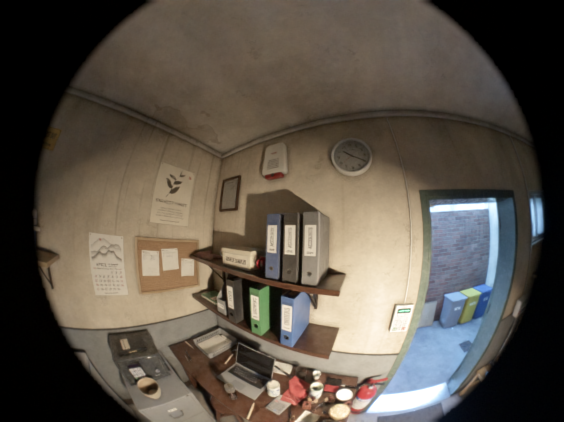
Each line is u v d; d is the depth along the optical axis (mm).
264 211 1069
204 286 1163
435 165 555
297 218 657
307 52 408
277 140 1120
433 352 645
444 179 521
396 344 489
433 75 261
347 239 778
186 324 872
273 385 450
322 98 729
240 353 723
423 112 558
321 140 937
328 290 524
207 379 435
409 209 625
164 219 890
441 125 509
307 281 590
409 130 644
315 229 609
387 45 244
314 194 909
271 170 1020
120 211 550
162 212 876
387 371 432
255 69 514
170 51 229
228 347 858
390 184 698
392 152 702
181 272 965
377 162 745
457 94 249
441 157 530
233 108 807
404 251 615
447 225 1577
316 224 611
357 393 382
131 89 304
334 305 742
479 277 905
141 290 604
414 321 481
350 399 313
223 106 772
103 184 407
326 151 909
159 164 830
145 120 611
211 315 1151
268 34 301
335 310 733
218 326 1178
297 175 985
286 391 454
